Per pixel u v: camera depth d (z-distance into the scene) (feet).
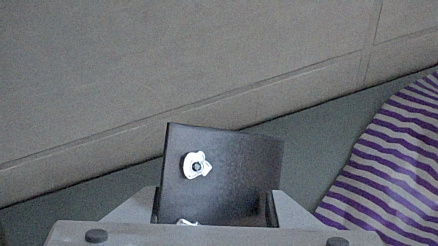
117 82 1.646
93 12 1.459
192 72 1.714
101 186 1.865
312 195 1.849
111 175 1.881
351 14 1.760
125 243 0.704
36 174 1.801
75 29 1.476
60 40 1.485
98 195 1.852
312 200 1.842
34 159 1.752
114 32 1.523
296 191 1.855
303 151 1.914
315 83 1.931
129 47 1.573
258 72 1.805
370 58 1.933
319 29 1.761
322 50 1.830
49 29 1.451
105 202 1.842
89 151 1.806
